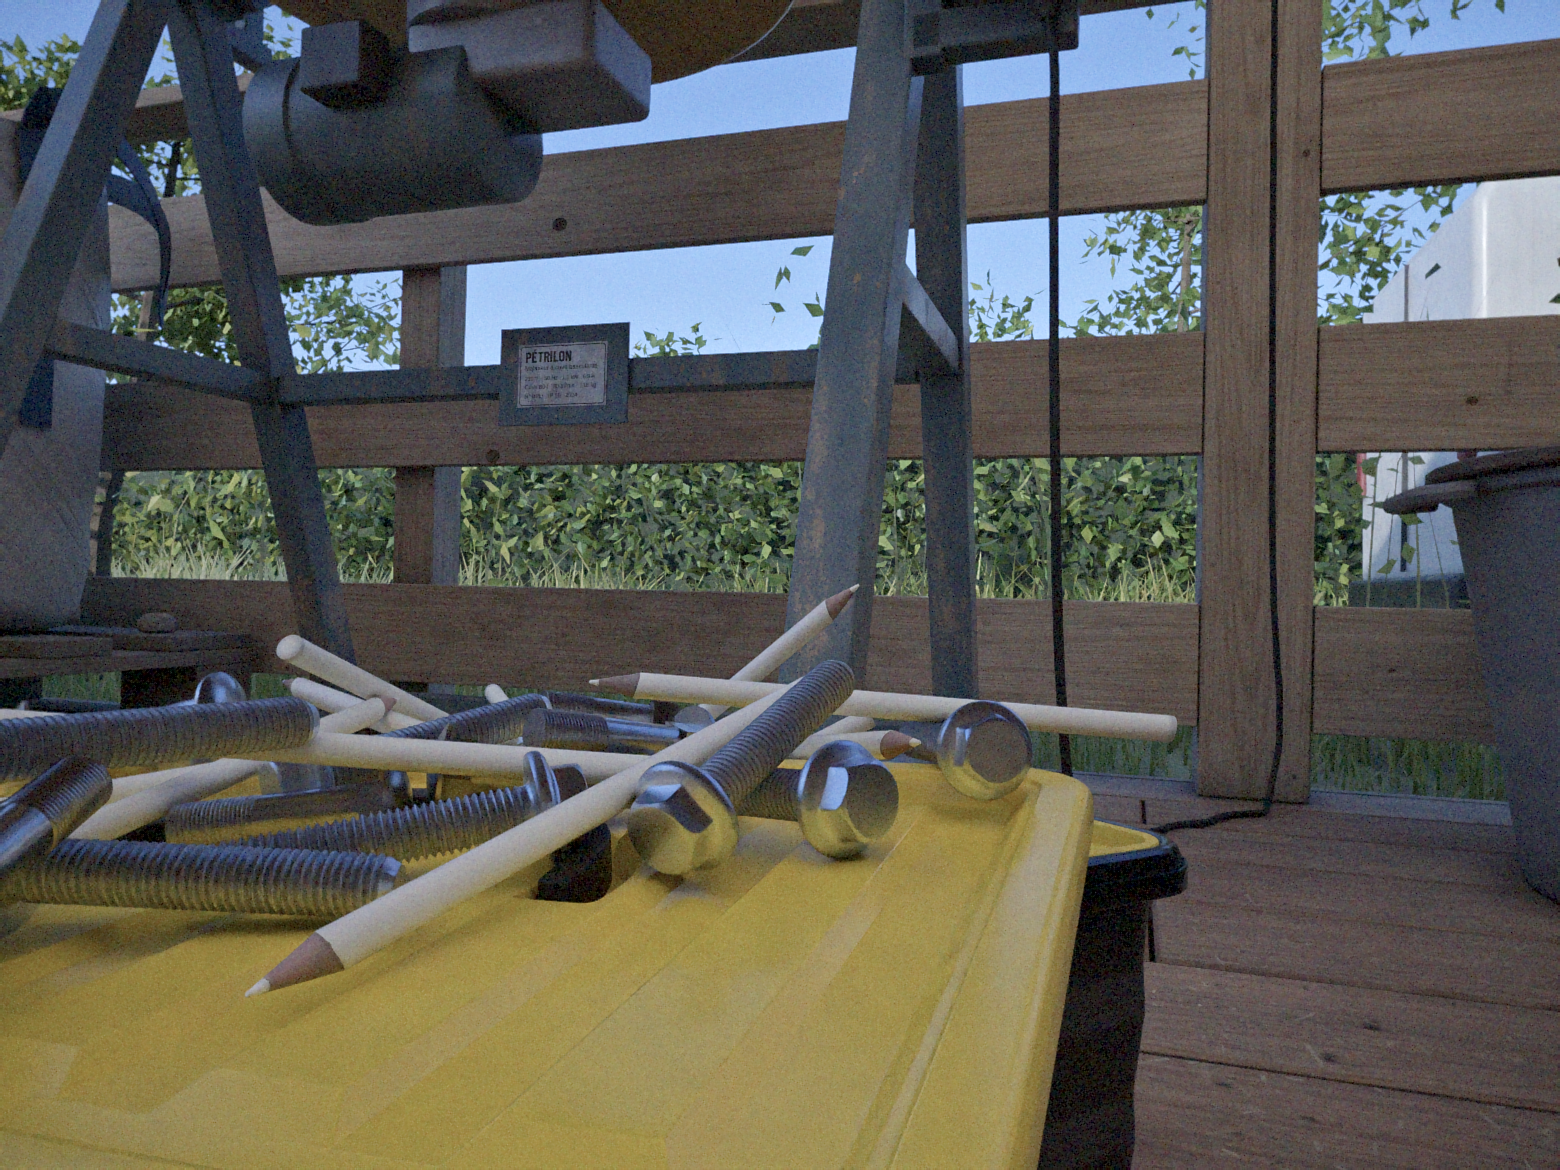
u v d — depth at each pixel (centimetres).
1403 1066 52.9
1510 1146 45.2
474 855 19.6
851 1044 15.4
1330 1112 47.9
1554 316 115.0
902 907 21.1
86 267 147.9
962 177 102.3
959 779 27.2
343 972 18.7
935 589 113.2
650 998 16.3
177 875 19.4
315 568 138.0
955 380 106.1
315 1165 12.7
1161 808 117.1
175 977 17.8
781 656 38.7
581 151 151.6
